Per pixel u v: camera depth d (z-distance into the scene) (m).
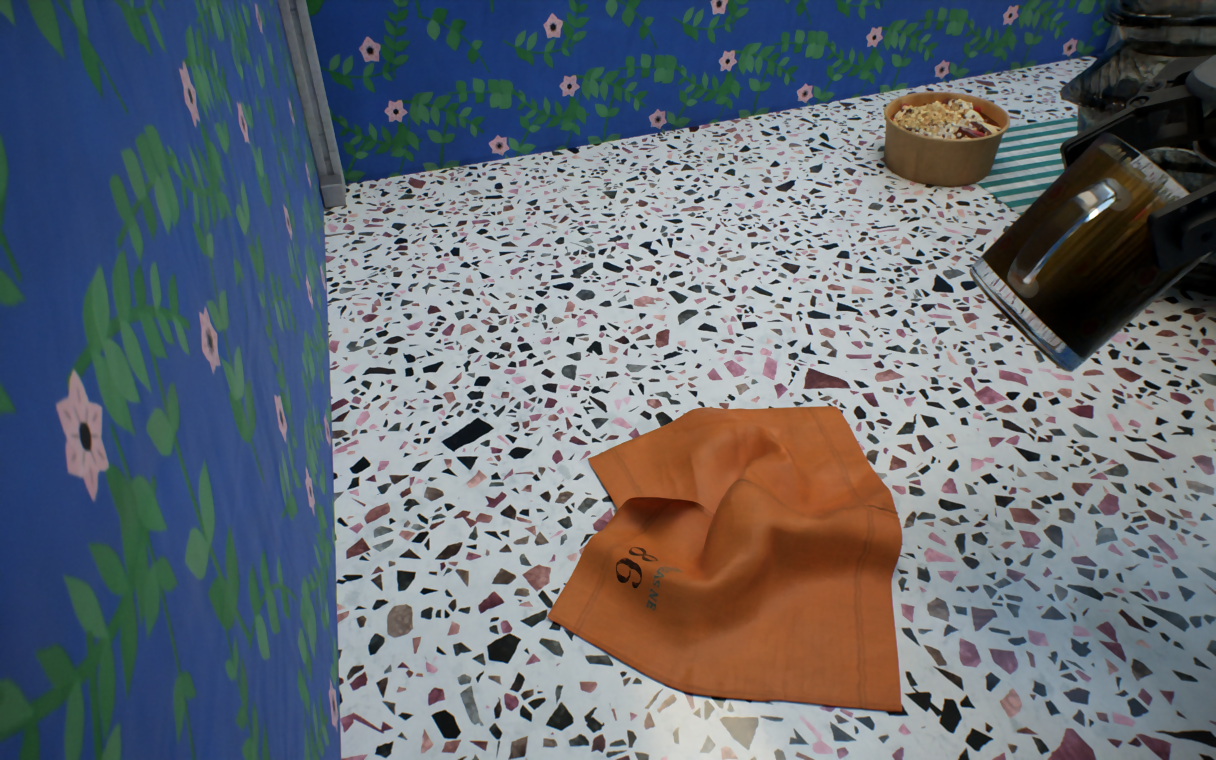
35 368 0.185
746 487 0.570
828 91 1.219
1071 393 0.702
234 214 0.445
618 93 1.121
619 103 1.128
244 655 0.312
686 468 0.632
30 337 0.186
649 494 0.624
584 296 0.847
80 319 0.215
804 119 1.184
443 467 0.658
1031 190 0.985
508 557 0.585
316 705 0.432
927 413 0.689
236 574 0.320
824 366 0.742
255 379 0.421
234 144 0.484
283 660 0.375
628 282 0.865
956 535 0.588
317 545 0.522
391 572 0.579
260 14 0.733
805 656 0.515
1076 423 0.673
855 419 0.686
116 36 0.292
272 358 0.480
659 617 0.531
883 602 0.544
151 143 0.310
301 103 0.978
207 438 0.313
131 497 0.227
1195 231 0.404
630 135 1.158
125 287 0.253
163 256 0.299
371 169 1.072
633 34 1.085
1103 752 0.468
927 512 0.605
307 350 0.635
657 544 0.579
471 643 0.533
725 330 0.791
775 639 0.525
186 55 0.399
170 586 0.246
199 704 0.253
